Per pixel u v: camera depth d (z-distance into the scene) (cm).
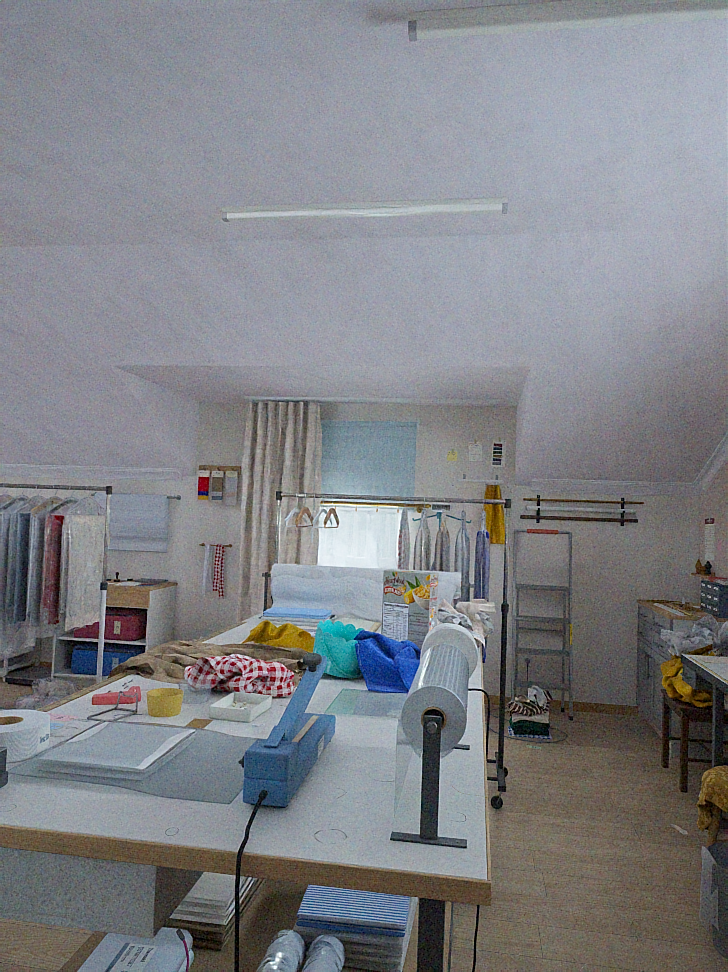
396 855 105.7
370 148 248.9
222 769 138.1
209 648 234.5
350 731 165.3
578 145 241.8
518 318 367.5
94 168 271.1
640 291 341.3
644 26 184.1
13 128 245.0
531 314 363.7
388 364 415.3
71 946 224.1
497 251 326.6
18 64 209.8
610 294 345.1
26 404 500.5
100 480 595.6
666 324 360.9
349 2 179.7
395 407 559.8
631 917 252.5
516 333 378.6
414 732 115.3
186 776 133.8
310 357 416.4
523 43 192.3
